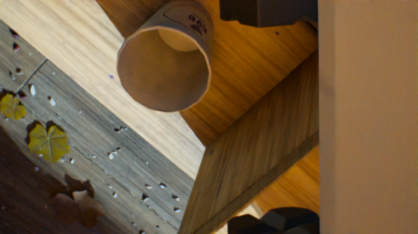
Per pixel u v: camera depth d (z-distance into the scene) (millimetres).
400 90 96
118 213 1896
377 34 98
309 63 631
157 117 694
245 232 161
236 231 161
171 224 1889
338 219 110
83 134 1809
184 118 690
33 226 1954
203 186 632
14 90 1782
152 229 1903
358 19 101
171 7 616
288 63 653
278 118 601
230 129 678
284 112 600
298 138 542
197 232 572
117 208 1890
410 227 97
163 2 644
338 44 105
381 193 101
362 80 102
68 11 660
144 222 1897
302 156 516
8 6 666
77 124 1799
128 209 1886
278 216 168
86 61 679
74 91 1761
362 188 105
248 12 145
